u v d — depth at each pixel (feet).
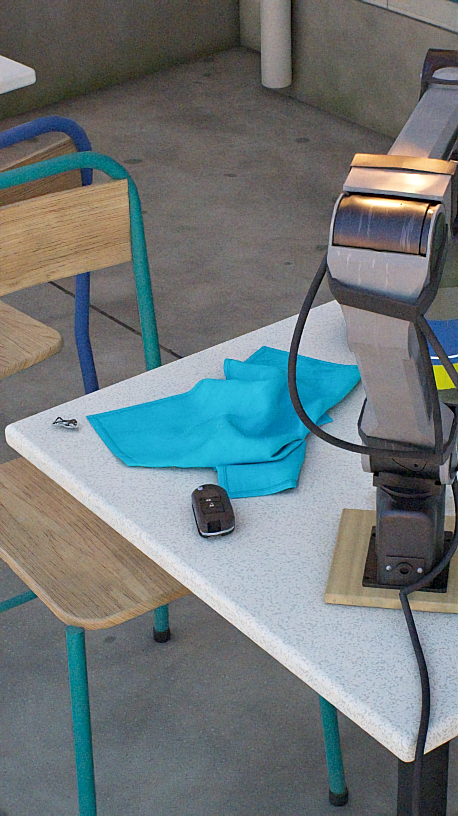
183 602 9.546
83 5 15.562
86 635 9.327
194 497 5.916
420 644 5.319
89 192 7.816
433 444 5.232
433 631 5.370
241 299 12.492
